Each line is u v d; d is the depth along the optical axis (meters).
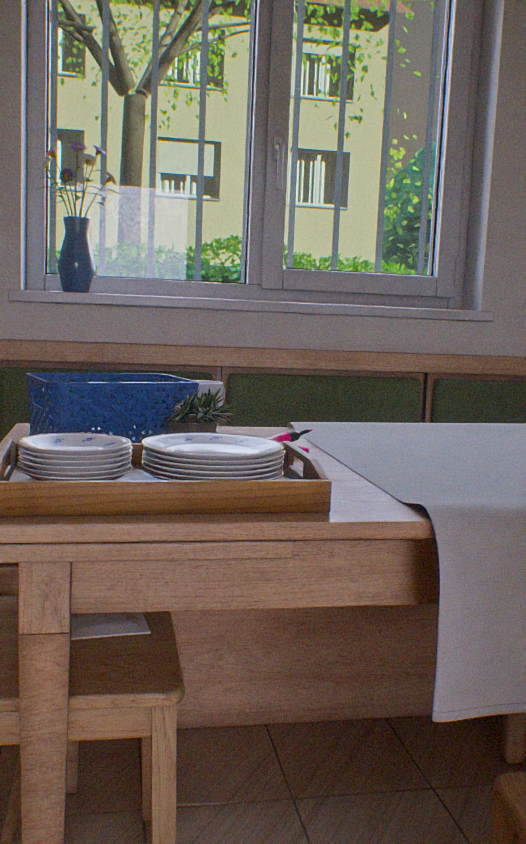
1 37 2.036
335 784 1.711
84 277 2.148
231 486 0.952
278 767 1.765
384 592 1.049
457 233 2.430
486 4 2.365
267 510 0.966
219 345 2.240
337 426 1.699
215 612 1.858
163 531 0.901
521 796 0.912
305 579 1.027
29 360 2.095
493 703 0.958
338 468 1.279
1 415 2.084
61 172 2.212
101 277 2.280
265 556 0.928
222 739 1.872
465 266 2.474
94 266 2.173
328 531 0.937
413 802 1.657
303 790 1.684
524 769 1.798
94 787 1.663
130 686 1.140
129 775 1.711
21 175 2.091
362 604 1.046
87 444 1.093
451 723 1.992
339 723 1.969
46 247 2.268
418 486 1.151
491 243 2.345
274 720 1.953
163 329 2.206
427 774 1.762
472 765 1.806
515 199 2.341
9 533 0.870
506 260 2.361
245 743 1.858
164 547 0.905
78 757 1.772
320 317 2.282
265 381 2.197
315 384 2.224
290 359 2.220
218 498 0.951
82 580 0.974
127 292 2.297
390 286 2.414
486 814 1.627
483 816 1.620
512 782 0.939
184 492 0.941
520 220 2.352
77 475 0.988
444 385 2.294
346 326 2.299
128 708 1.136
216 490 0.949
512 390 2.334
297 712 1.961
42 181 2.216
